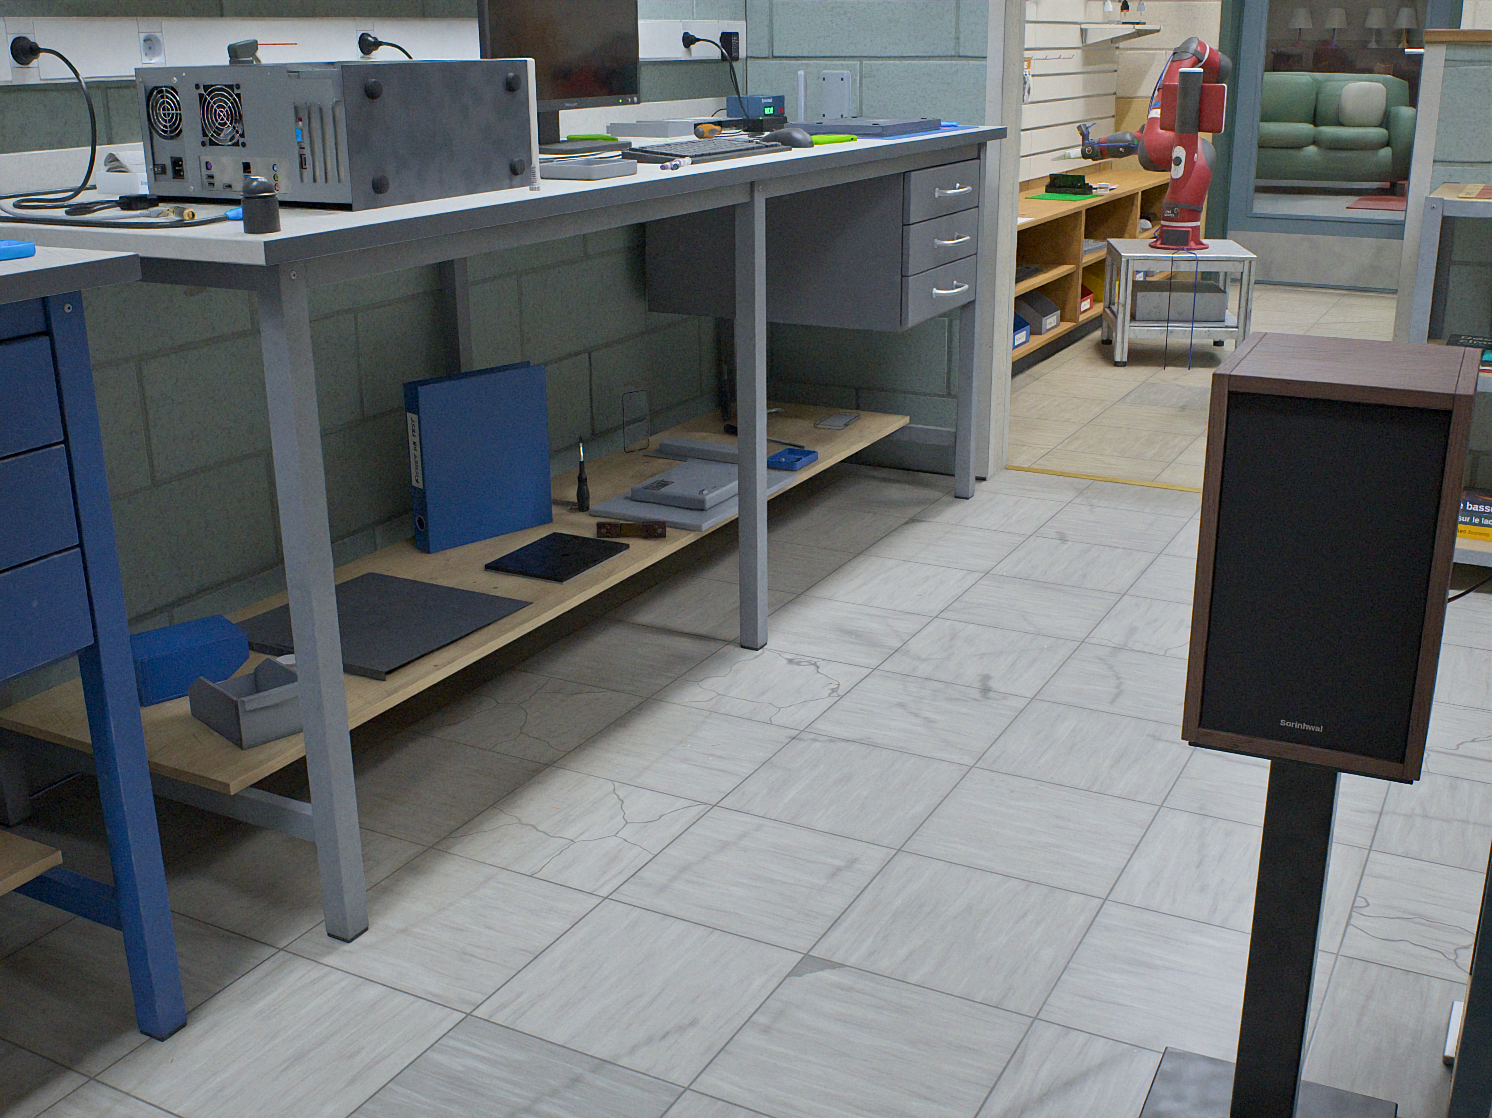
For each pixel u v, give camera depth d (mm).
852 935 2002
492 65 2112
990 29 3710
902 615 3112
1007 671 2832
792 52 3965
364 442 2947
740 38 3880
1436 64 3282
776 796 2373
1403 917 2024
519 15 2753
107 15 2302
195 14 2447
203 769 2049
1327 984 1883
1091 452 4318
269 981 1909
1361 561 1266
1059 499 3881
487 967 1938
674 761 2491
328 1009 1853
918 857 2192
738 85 4019
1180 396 4983
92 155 2089
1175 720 2622
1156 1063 1742
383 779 2436
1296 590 1296
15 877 1789
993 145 3787
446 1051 1775
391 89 1942
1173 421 4659
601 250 3566
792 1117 1662
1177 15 6883
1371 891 2087
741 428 2814
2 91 2168
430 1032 1810
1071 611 3125
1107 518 3725
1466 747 2508
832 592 3244
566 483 3362
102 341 2381
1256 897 1468
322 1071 1740
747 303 2736
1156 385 5142
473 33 2970
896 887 2115
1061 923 2023
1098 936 1993
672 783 2417
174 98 2023
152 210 1882
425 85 1997
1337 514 1263
